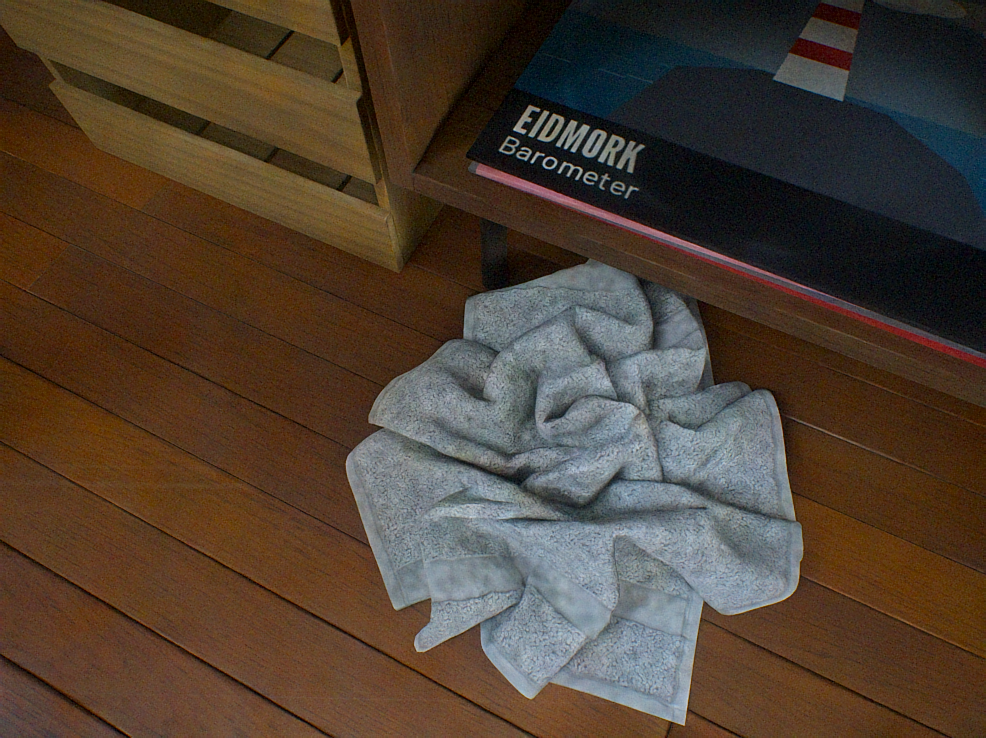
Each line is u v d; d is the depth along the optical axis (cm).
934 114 38.5
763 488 46.5
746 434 46.0
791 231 34.7
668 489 42.0
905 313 32.4
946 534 45.3
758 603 41.7
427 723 40.4
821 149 37.4
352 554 45.0
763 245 34.3
